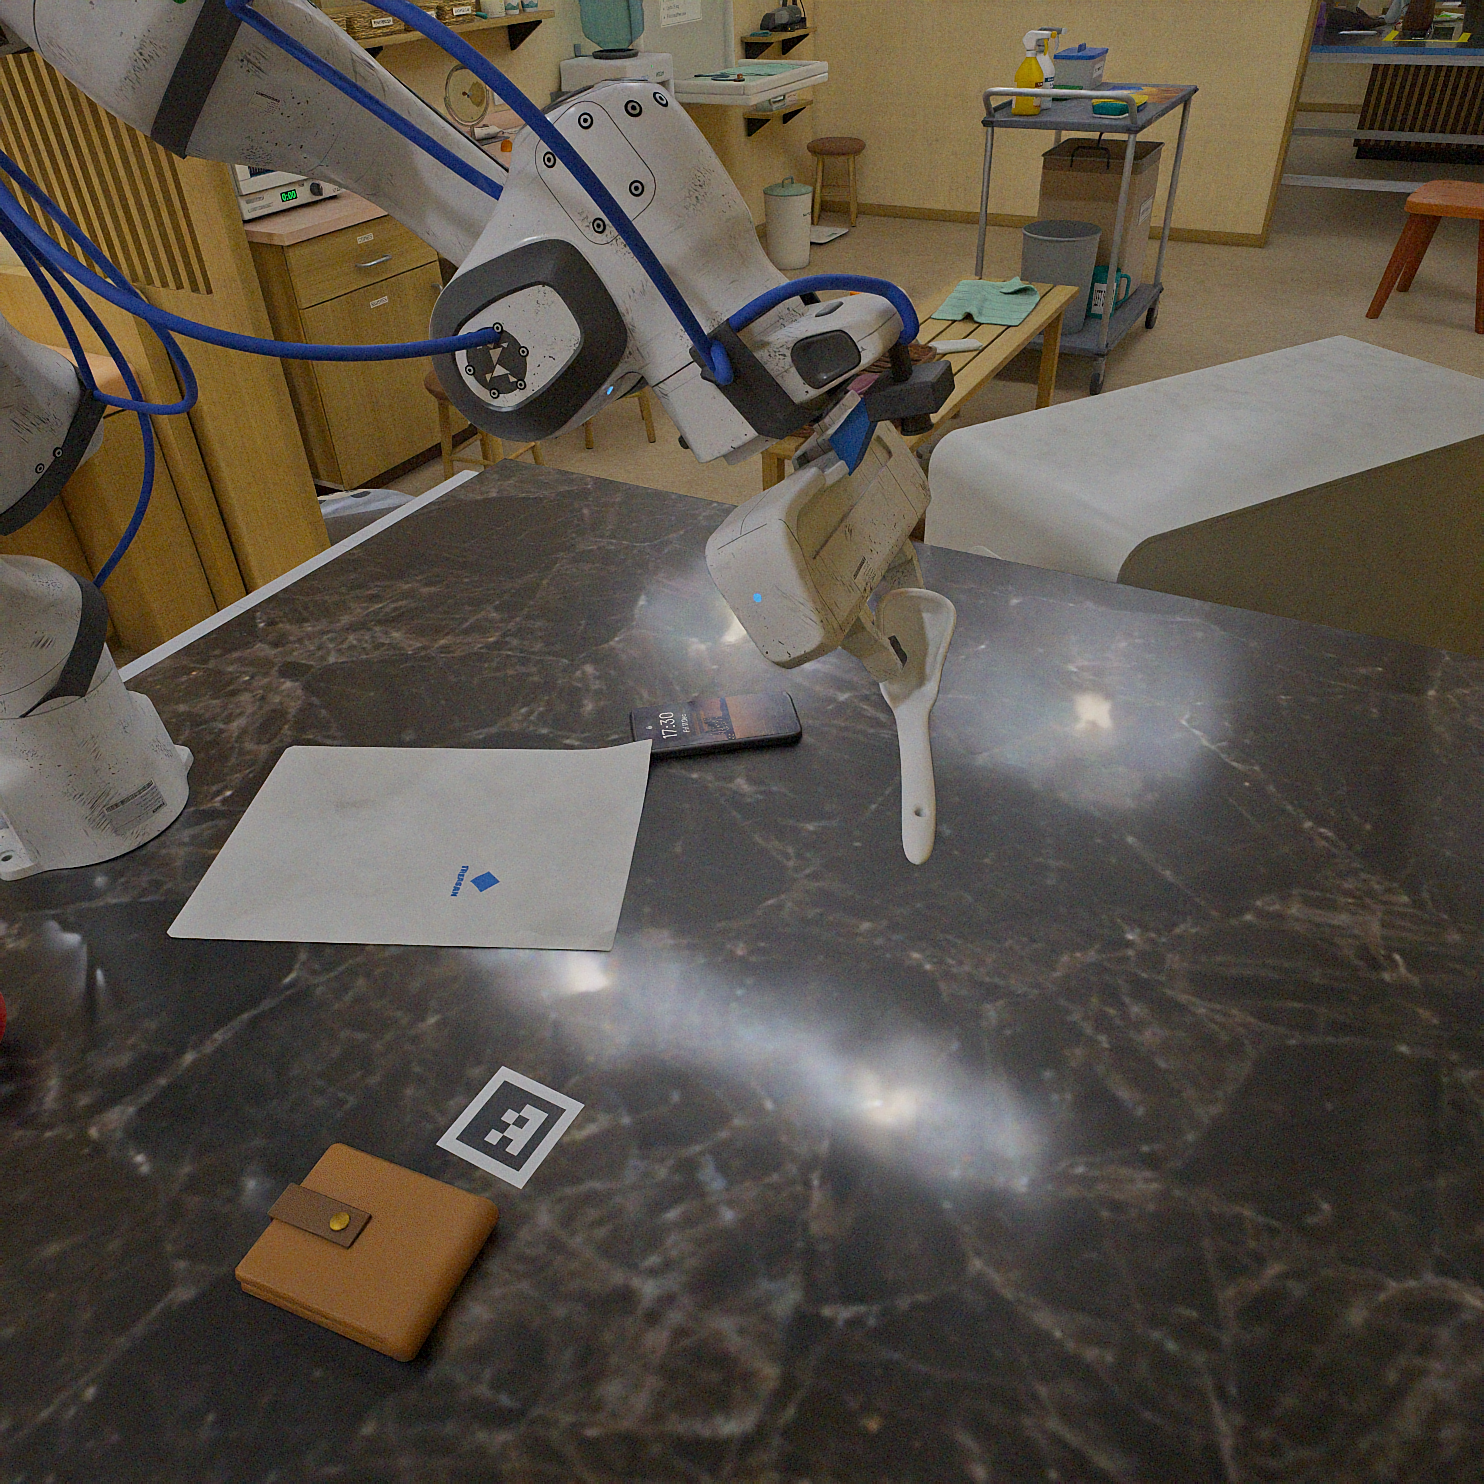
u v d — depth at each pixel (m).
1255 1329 0.620
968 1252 0.660
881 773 1.018
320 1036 0.803
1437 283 4.970
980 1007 0.803
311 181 3.224
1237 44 5.156
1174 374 4.186
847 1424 0.589
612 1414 0.597
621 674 1.162
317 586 1.336
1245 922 0.859
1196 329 4.587
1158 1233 0.665
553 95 4.411
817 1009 0.807
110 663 0.938
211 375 2.459
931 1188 0.693
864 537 0.606
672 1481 0.570
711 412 0.566
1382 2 8.006
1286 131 5.232
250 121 0.580
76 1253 0.679
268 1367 0.622
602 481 1.547
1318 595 1.508
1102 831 0.946
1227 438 1.508
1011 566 1.316
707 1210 0.687
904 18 5.759
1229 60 5.202
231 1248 0.678
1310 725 1.053
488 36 4.053
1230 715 1.070
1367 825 0.941
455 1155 0.723
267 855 0.957
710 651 1.192
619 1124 0.737
